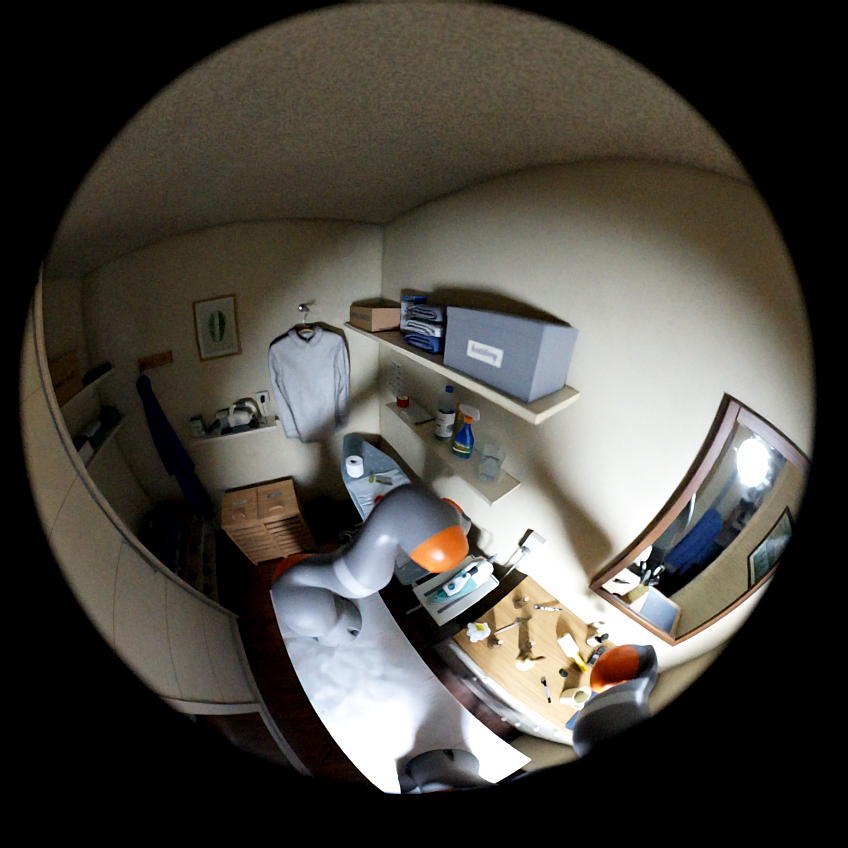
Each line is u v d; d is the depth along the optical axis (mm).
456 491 1145
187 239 647
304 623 307
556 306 556
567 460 602
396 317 1149
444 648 668
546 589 657
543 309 595
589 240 406
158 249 537
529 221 535
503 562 887
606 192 298
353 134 342
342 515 1955
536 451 703
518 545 802
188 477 1062
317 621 325
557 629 463
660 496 330
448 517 416
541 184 443
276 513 1234
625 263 346
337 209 958
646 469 377
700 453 237
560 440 619
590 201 350
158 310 695
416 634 989
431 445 975
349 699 240
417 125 317
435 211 872
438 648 755
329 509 1905
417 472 1495
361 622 557
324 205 876
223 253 837
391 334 1071
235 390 1191
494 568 947
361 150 433
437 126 317
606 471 486
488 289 755
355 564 377
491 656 419
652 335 338
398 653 455
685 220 151
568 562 582
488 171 529
